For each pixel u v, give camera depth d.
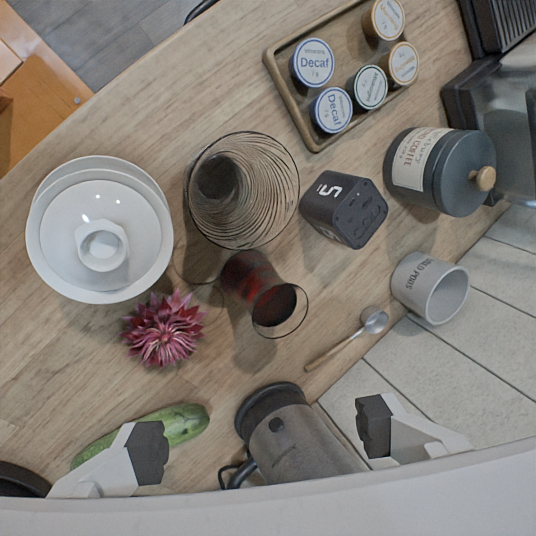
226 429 0.454
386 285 0.485
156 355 0.333
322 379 0.502
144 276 0.261
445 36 0.369
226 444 0.466
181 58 0.265
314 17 0.298
